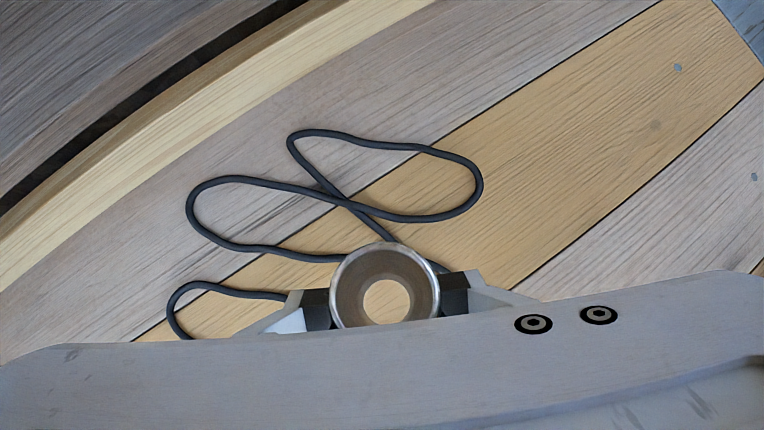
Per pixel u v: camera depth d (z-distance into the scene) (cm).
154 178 38.4
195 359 9.5
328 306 13.8
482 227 37.0
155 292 36.5
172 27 15.7
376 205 37.5
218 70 32.6
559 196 37.4
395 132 38.7
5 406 7.6
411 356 8.9
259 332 12.2
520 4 41.0
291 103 39.4
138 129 31.9
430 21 40.7
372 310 35.9
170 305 35.6
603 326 8.8
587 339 8.4
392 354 9.0
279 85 38.7
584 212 37.1
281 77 37.7
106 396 8.2
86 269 37.0
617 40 40.2
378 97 39.3
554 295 35.8
